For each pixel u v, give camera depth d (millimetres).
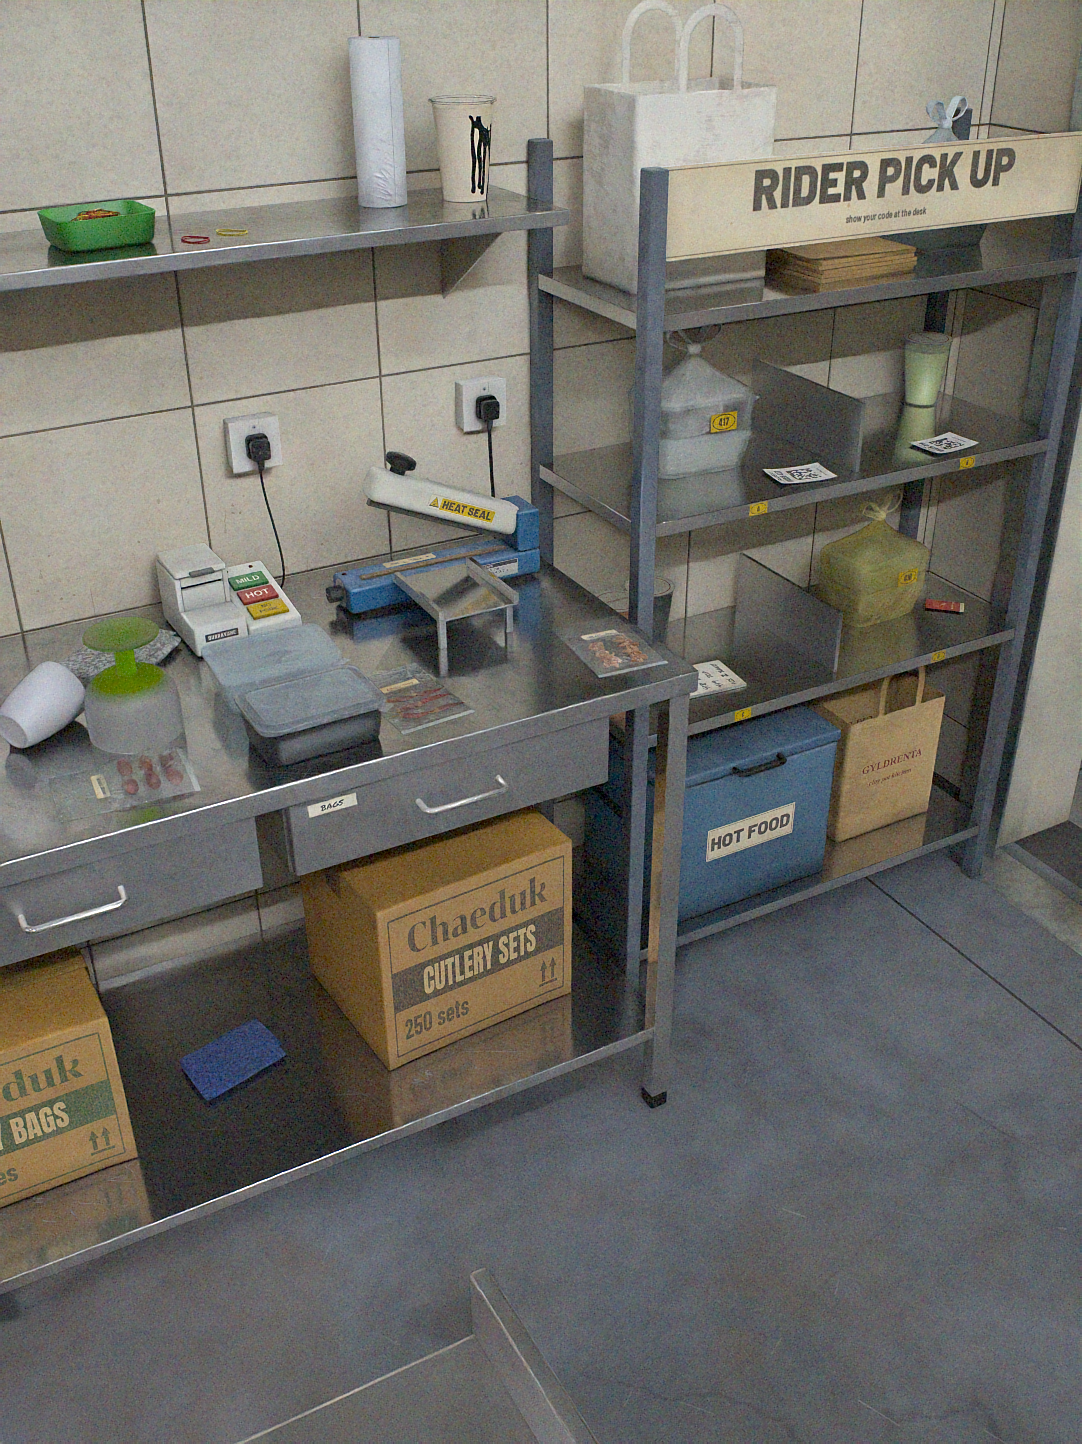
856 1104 2464
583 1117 2441
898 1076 2522
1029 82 2501
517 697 1958
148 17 1846
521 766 1958
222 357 2101
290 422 2201
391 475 2110
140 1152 2129
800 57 2350
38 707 1816
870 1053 2573
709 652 2640
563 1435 474
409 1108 2209
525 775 1969
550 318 2302
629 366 2459
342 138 2043
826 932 2877
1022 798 3095
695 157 2075
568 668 2031
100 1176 2088
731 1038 2610
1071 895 2979
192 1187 2071
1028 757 3038
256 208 2004
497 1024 2375
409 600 2208
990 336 2739
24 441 2015
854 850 2884
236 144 1974
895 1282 2141
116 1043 2335
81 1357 2030
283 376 2161
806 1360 2026
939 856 3104
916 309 2720
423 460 2344
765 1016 2661
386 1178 2324
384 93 1925
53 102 1837
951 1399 1969
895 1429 1930
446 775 1900
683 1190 2301
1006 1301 2109
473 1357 534
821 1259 2180
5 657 2067
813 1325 2077
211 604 2102
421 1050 2300
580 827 2896
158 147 1927
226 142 1967
